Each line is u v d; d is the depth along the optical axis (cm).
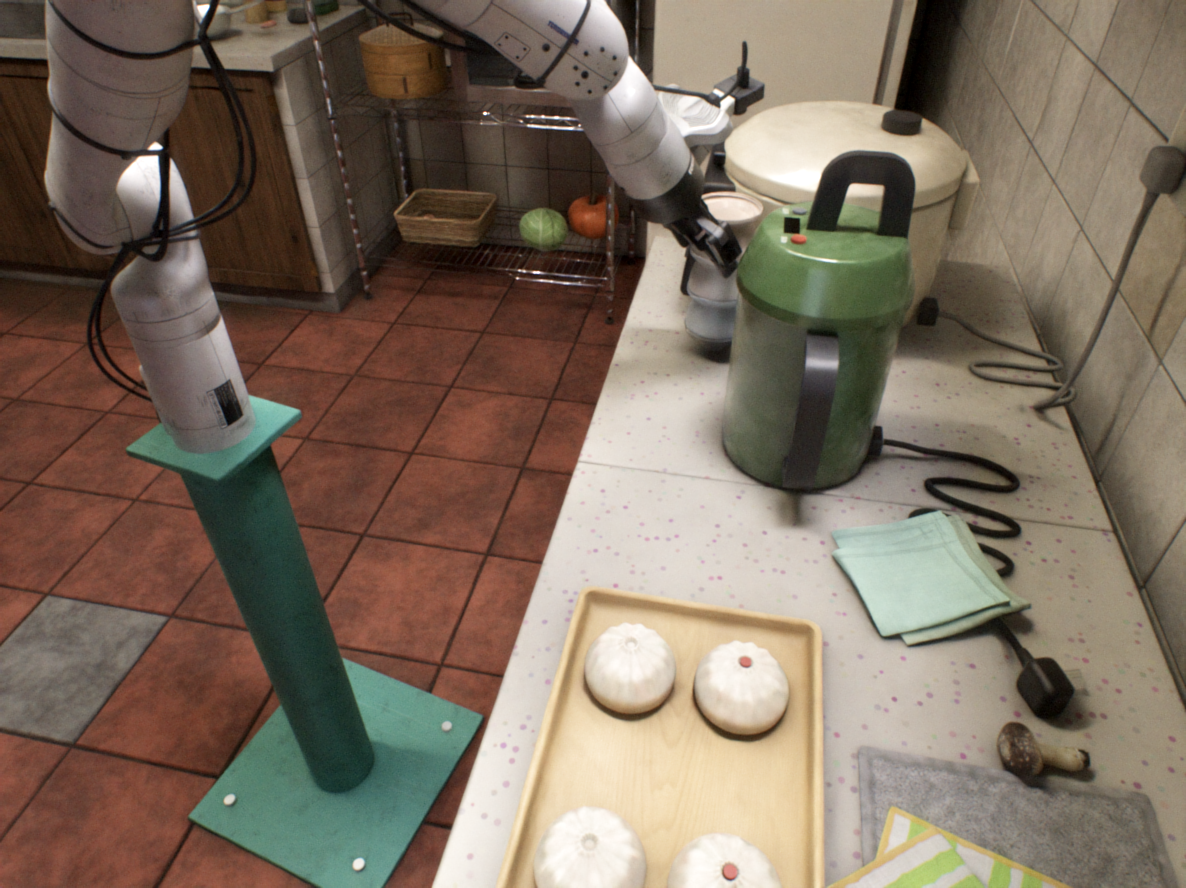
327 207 249.7
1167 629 71.5
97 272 277.1
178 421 89.3
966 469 83.5
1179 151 71.0
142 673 159.4
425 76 233.9
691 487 81.8
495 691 155.4
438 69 236.3
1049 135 117.1
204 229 253.7
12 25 270.8
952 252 164.8
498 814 56.1
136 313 80.6
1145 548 76.7
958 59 181.5
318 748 129.9
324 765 133.2
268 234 249.8
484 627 167.2
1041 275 113.0
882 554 73.3
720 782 57.1
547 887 49.4
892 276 67.9
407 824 134.5
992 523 77.5
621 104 68.2
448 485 200.9
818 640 64.5
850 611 69.5
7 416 224.6
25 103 239.1
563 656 63.6
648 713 61.4
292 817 135.6
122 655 162.6
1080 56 109.0
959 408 91.5
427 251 300.8
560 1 58.2
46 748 147.2
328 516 192.8
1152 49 88.1
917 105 224.9
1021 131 130.1
